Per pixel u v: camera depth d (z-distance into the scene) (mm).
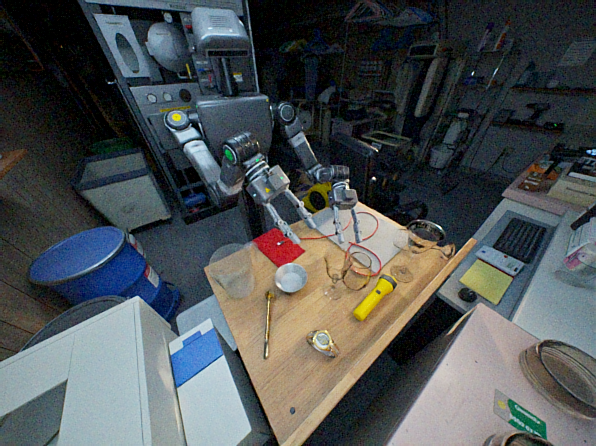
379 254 732
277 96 4996
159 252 1971
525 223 1030
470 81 2470
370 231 831
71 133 2343
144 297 1177
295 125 901
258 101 773
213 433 415
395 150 3716
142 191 1902
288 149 4205
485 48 2266
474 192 2693
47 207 1322
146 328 481
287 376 458
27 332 832
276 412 412
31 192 1245
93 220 1849
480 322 578
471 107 2810
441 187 2658
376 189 1563
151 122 1697
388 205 1488
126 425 333
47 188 1418
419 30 2933
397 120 3700
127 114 3538
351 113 2889
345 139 1206
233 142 438
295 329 538
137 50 1477
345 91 4345
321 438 972
